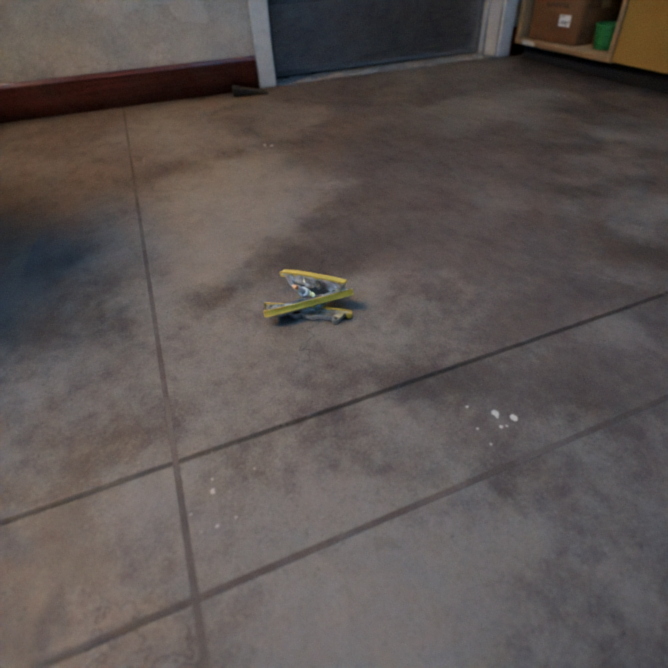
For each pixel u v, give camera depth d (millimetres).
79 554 414
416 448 488
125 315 685
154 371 592
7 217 958
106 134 1374
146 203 988
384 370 578
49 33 1436
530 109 1417
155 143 1294
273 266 776
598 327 626
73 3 1418
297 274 702
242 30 1626
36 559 412
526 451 480
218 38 1613
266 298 706
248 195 1001
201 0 1534
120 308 699
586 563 392
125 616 374
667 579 380
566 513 427
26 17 1396
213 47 1622
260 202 971
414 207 927
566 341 607
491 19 2002
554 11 1794
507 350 598
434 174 1053
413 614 367
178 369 593
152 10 1500
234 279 749
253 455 488
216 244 840
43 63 1472
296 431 510
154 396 558
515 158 1111
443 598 376
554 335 617
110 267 792
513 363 579
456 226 860
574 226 844
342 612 370
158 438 510
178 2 1514
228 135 1326
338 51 1887
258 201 976
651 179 989
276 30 1760
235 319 668
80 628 368
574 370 566
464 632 357
